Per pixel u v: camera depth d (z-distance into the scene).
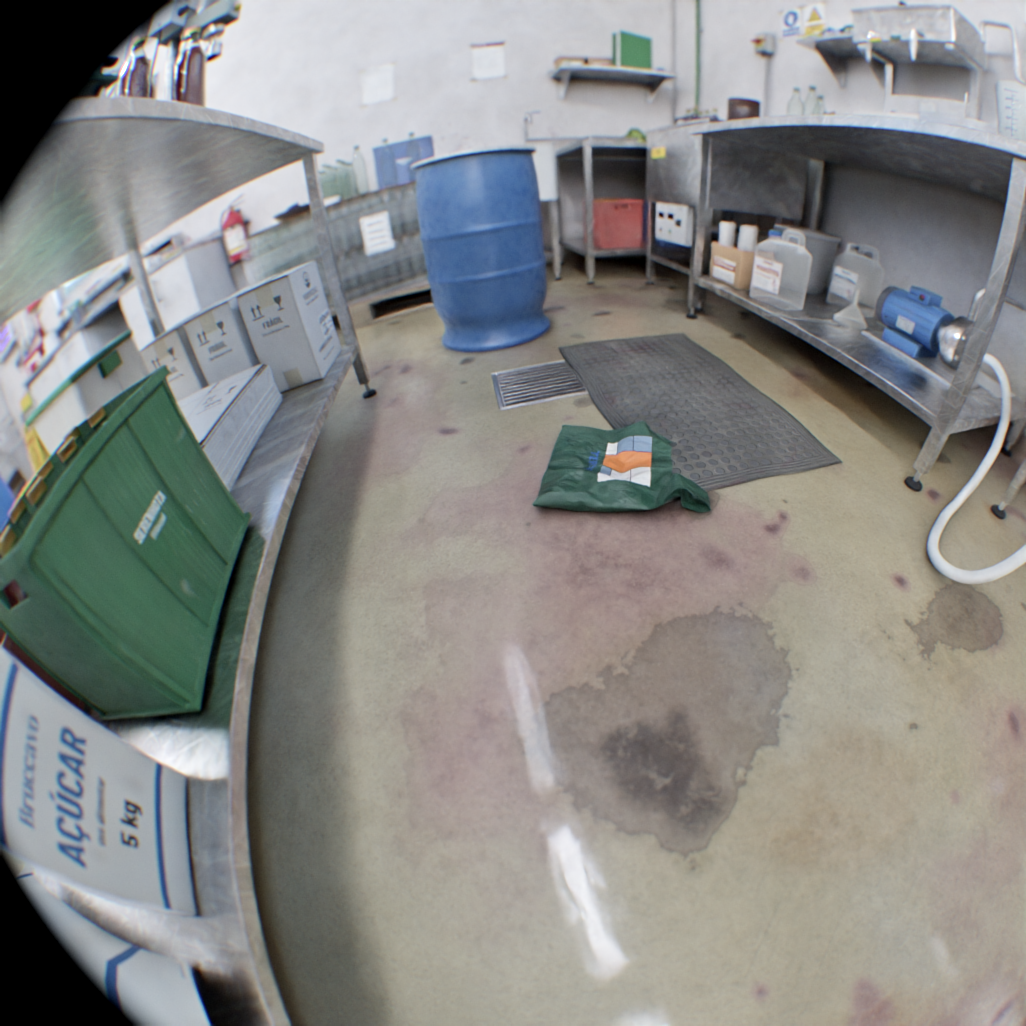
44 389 0.866
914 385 0.858
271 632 0.600
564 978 0.285
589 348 1.402
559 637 0.623
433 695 0.548
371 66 1.169
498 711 0.537
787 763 0.476
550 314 1.734
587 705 0.546
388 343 1.610
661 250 2.114
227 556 0.444
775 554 0.736
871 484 0.882
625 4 1.248
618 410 1.082
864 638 0.603
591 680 0.573
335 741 0.480
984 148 0.340
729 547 0.749
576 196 2.379
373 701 0.533
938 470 0.933
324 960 0.242
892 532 0.771
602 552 0.743
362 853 0.372
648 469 0.843
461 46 1.284
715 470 0.900
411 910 0.329
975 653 0.558
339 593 0.671
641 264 2.637
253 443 0.689
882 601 0.653
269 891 0.293
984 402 0.843
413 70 1.315
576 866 0.392
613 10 1.283
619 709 0.542
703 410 1.086
